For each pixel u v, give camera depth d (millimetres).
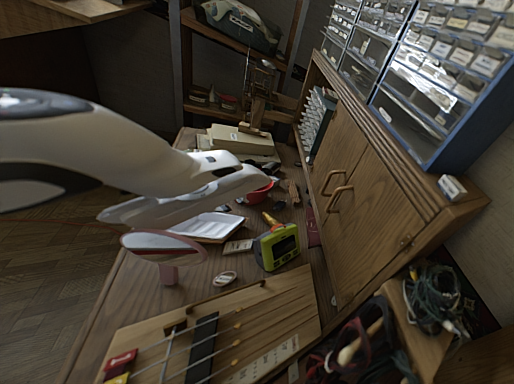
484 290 445
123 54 806
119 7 581
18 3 432
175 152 257
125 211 259
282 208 613
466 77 247
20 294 509
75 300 548
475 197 341
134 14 755
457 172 376
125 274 327
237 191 365
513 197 418
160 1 768
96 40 747
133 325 286
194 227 422
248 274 429
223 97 877
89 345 262
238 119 954
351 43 517
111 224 707
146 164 224
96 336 270
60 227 633
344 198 400
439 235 241
